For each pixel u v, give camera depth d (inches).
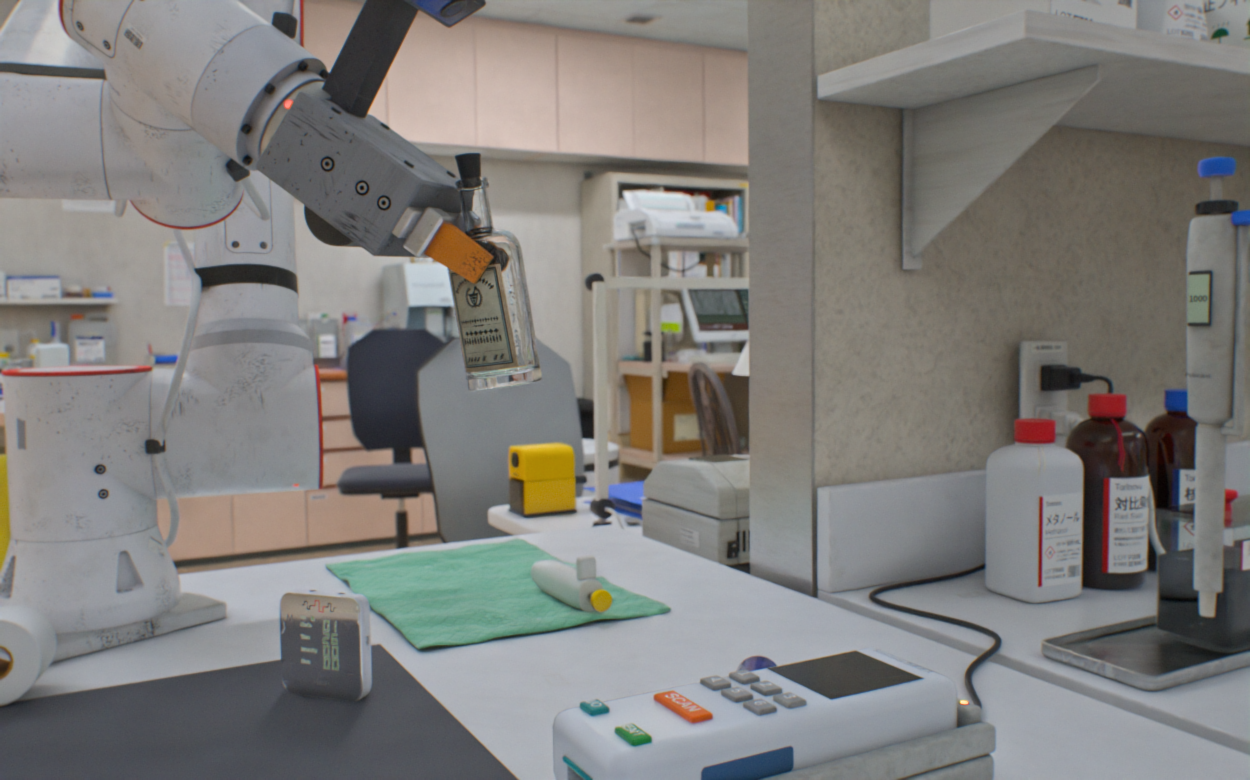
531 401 99.35
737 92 237.04
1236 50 36.05
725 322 184.24
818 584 40.92
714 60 233.77
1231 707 28.39
